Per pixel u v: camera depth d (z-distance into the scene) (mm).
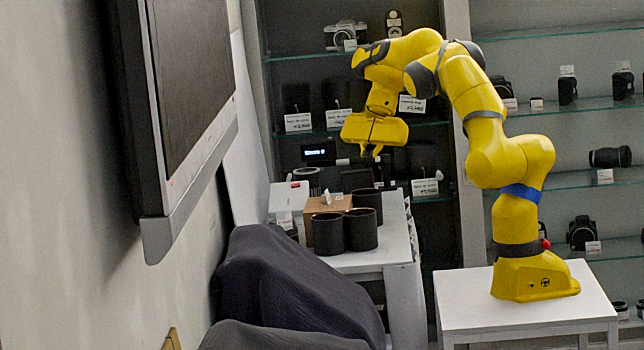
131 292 1770
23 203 1275
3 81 1239
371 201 3149
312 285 2558
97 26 1695
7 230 1211
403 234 3074
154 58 1591
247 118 3323
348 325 2515
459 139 3672
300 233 3188
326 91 3817
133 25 1574
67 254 1434
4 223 1204
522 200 2783
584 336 3100
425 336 2914
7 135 1238
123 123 1646
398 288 2834
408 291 2836
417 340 2870
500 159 2710
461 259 3992
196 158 1905
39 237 1323
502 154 2718
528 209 2774
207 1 2158
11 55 1274
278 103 3983
